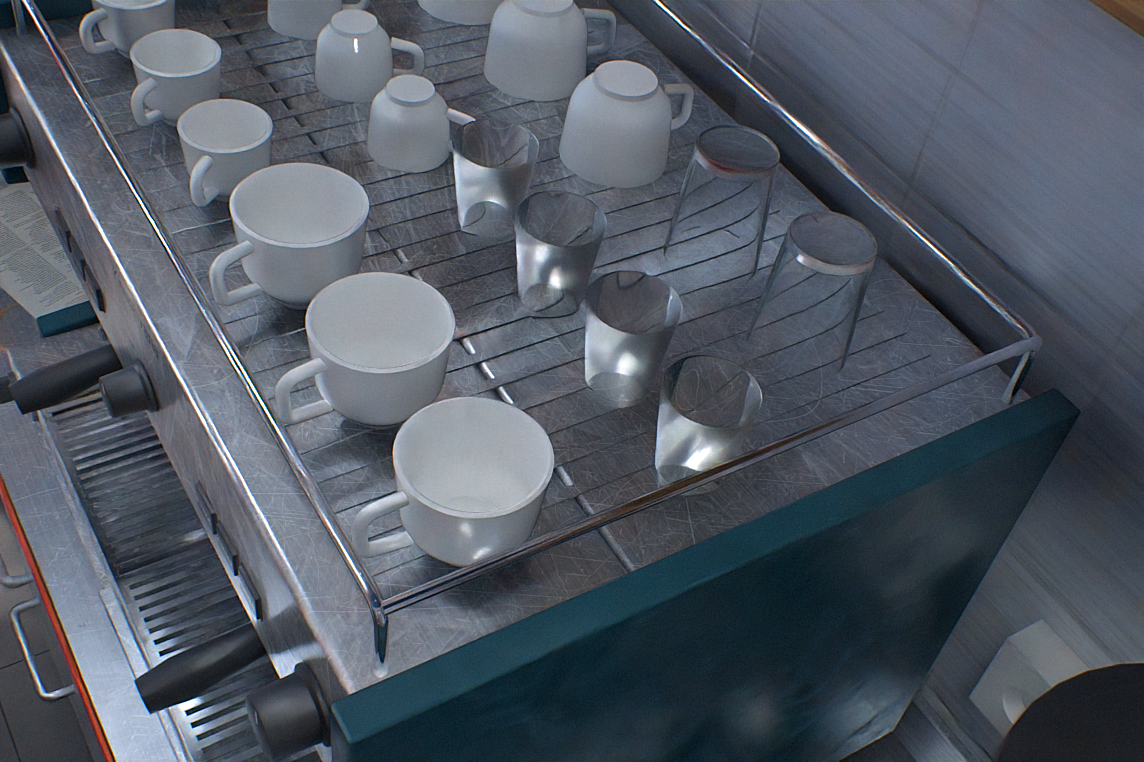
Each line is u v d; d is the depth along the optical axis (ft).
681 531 2.463
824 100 3.336
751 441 2.646
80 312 4.135
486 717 2.209
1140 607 2.951
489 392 2.653
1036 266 2.904
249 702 2.317
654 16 3.866
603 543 2.423
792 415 2.712
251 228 2.739
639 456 2.581
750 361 2.810
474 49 3.530
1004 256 2.976
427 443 2.343
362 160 3.124
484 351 2.726
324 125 3.203
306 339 2.694
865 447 2.673
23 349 4.031
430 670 2.117
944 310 3.198
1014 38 2.762
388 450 2.507
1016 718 3.267
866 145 3.254
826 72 3.297
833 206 3.435
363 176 3.090
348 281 2.504
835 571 2.606
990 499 2.801
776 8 3.386
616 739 2.598
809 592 2.609
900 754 3.830
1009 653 3.185
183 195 2.963
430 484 2.397
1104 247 2.729
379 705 2.062
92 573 3.925
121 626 3.500
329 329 2.531
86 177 2.966
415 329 2.591
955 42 2.904
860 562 2.646
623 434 2.610
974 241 3.041
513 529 2.213
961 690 3.604
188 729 3.265
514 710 2.249
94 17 3.145
